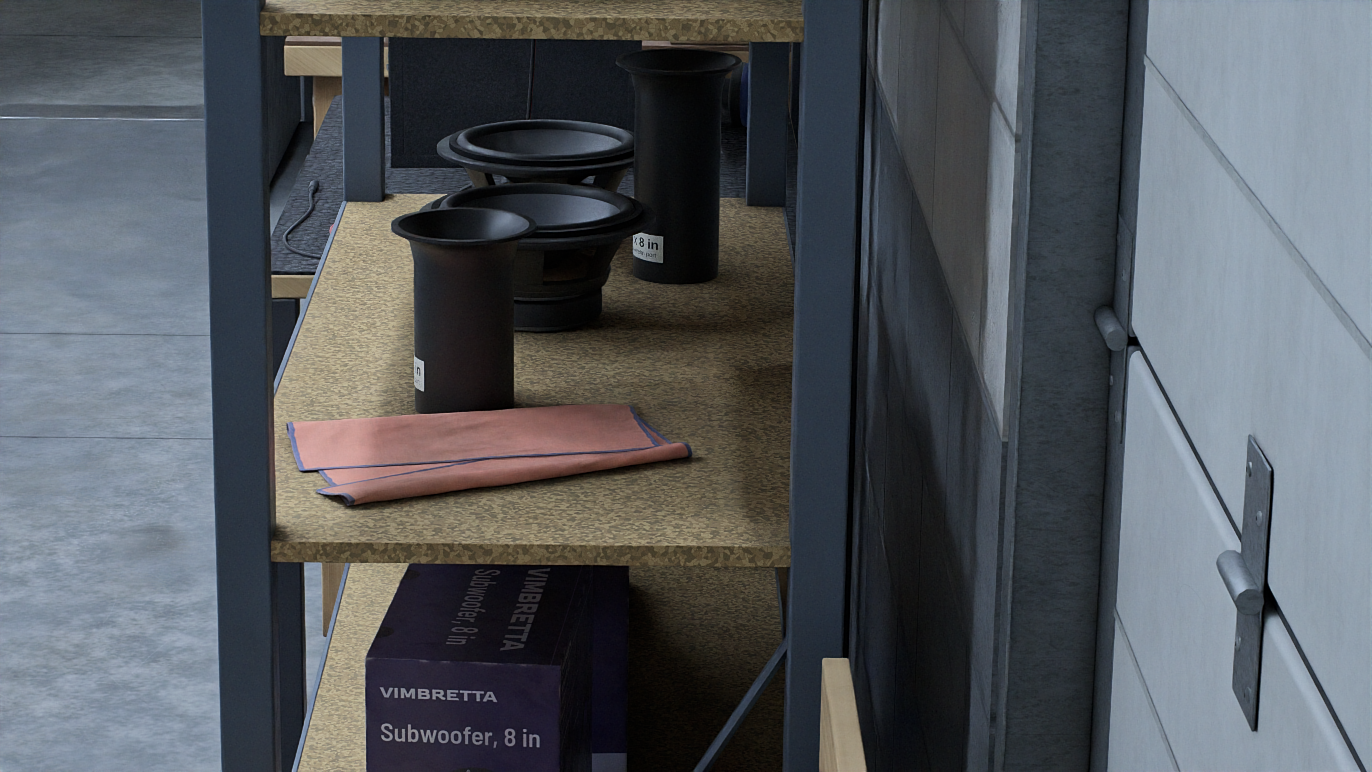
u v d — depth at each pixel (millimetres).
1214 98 1840
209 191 2305
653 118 3054
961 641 2507
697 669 3198
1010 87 2219
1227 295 1793
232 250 2316
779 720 3077
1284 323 1635
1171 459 1973
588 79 3985
